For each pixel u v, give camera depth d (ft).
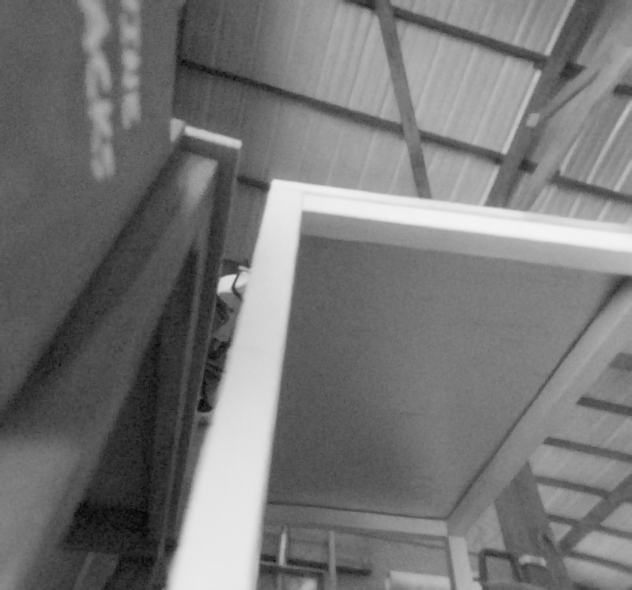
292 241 1.421
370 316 2.067
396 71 9.624
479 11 9.611
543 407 2.307
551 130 10.638
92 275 1.159
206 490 0.826
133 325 1.080
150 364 2.576
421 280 1.916
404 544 7.071
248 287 1.238
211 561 0.744
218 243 2.006
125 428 3.019
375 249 1.821
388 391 2.423
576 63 10.147
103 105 0.900
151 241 1.309
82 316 1.061
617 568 19.210
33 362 0.861
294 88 10.085
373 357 2.251
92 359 0.988
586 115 8.008
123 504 3.768
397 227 1.615
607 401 14.382
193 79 9.939
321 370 2.335
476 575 6.556
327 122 10.384
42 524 0.754
